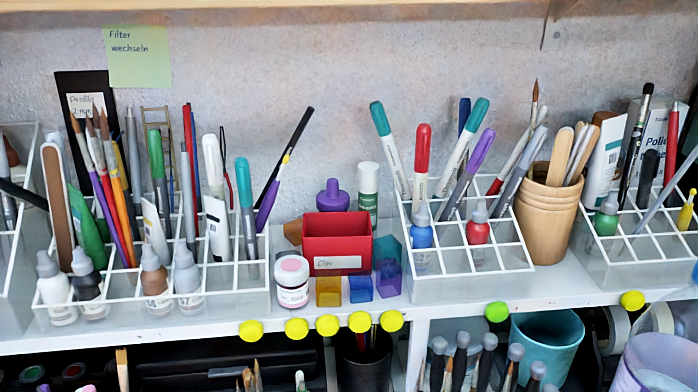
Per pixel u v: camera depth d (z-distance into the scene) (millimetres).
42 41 538
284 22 554
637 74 629
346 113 613
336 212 592
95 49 547
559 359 616
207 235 545
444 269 530
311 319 525
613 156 559
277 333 617
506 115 637
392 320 523
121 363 530
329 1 390
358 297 549
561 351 608
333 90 597
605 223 560
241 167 481
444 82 607
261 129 611
